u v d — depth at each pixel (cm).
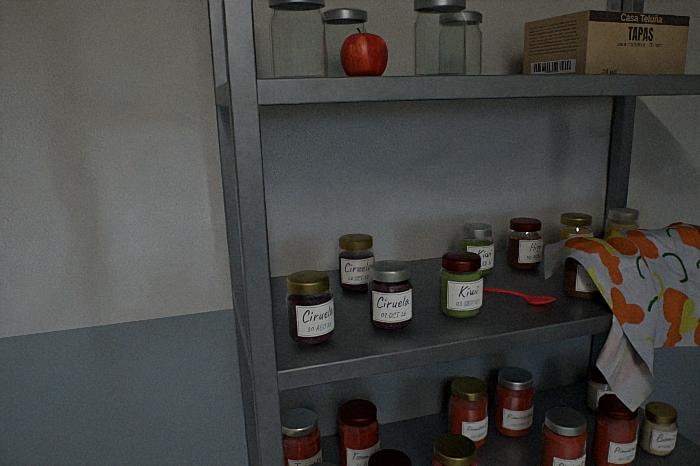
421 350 73.2
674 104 123.7
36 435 99.4
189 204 97.6
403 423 119.6
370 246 93.3
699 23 120.4
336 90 61.5
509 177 115.4
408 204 110.1
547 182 118.5
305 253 106.3
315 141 101.5
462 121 109.2
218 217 99.7
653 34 85.0
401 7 100.1
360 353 72.0
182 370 104.7
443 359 74.6
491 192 115.0
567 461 94.9
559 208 121.1
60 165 89.9
